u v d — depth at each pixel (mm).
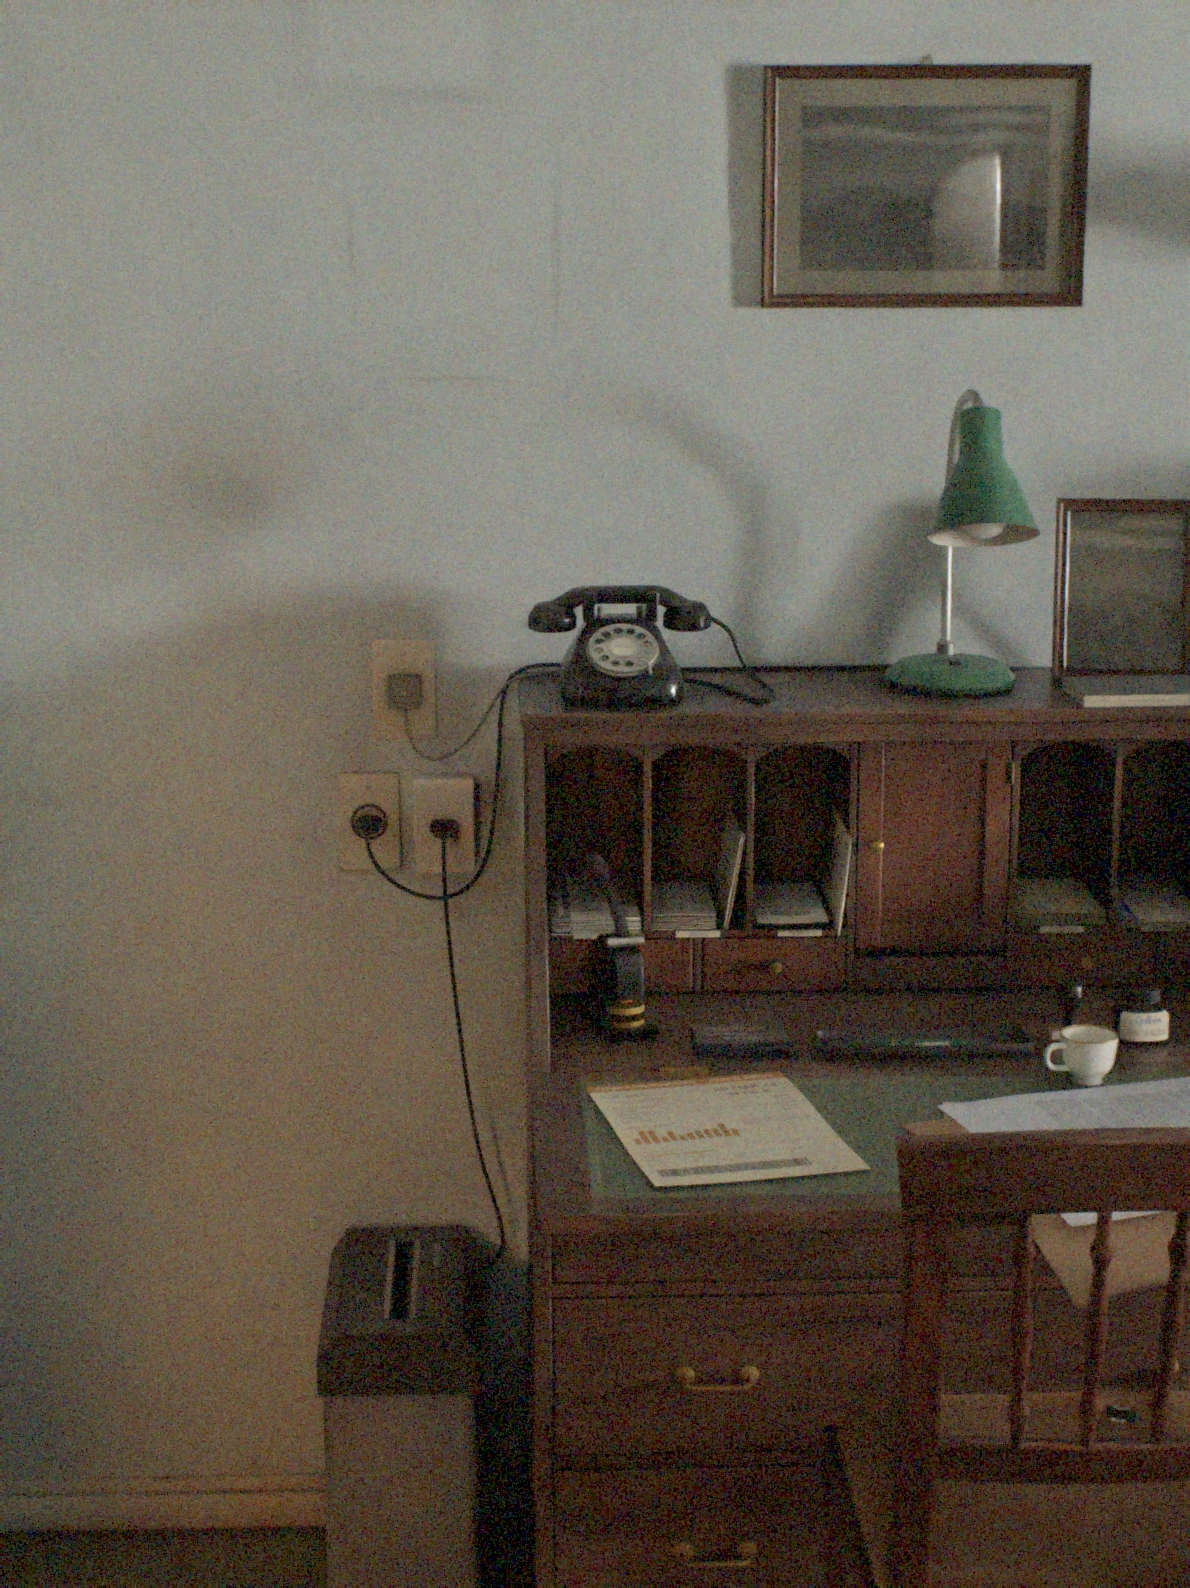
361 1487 3204
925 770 3163
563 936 3189
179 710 3334
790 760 3360
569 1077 2927
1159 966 3224
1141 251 3253
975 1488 2687
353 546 3297
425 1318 3201
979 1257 3013
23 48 3153
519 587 3316
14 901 3380
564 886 3310
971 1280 3021
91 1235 3481
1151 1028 3015
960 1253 3011
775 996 3200
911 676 3191
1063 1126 2759
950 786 3169
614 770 3355
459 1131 3469
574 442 3279
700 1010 3149
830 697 3173
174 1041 3428
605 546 3308
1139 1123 2771
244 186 3197
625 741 3103
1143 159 3229
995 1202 2358
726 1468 3060
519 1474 3570
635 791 3334
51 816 3357
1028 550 3329
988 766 3162
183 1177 3469
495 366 3255
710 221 3226
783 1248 3002
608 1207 2576
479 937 3412
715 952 3200
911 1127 2764
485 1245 3505
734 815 3261
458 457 3278
